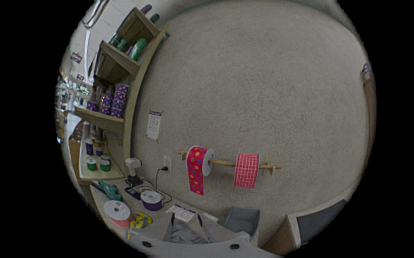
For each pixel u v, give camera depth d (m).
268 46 0.462
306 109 0.331
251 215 0.264
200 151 0.325
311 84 0.338
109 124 0.415
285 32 0.442
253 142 0.387
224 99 0.475
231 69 0.501
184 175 0.447
